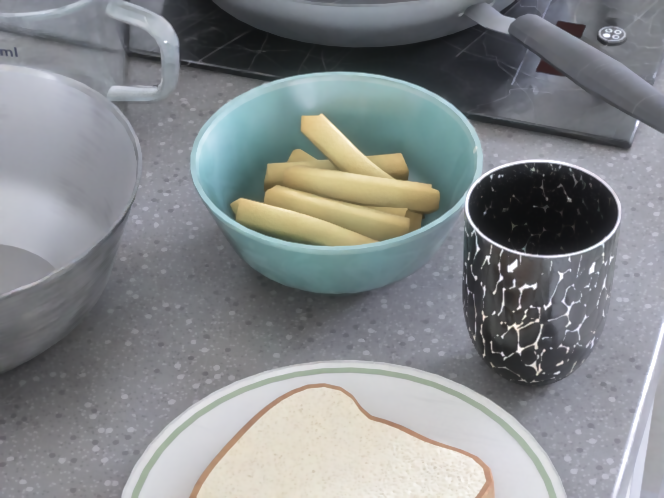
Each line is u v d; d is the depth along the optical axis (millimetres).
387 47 1061
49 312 798
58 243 910
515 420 798
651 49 1054
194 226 941
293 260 840
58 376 854
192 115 1021
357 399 814
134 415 832
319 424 780
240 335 874
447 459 760
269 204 881
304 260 837
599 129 992
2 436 823
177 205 956
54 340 826
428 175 929
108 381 850
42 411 835
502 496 767
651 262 911
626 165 976
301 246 828
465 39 1066
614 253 789
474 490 745
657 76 1042
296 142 946
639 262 912
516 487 770
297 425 778
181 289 902
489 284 788
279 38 1071
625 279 901
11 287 896
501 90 1024
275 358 861
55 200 915
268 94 932
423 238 840
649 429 1213
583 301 787
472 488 746
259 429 775
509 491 769
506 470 778
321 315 884
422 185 882
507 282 779
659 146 989
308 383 821
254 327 878
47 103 900
